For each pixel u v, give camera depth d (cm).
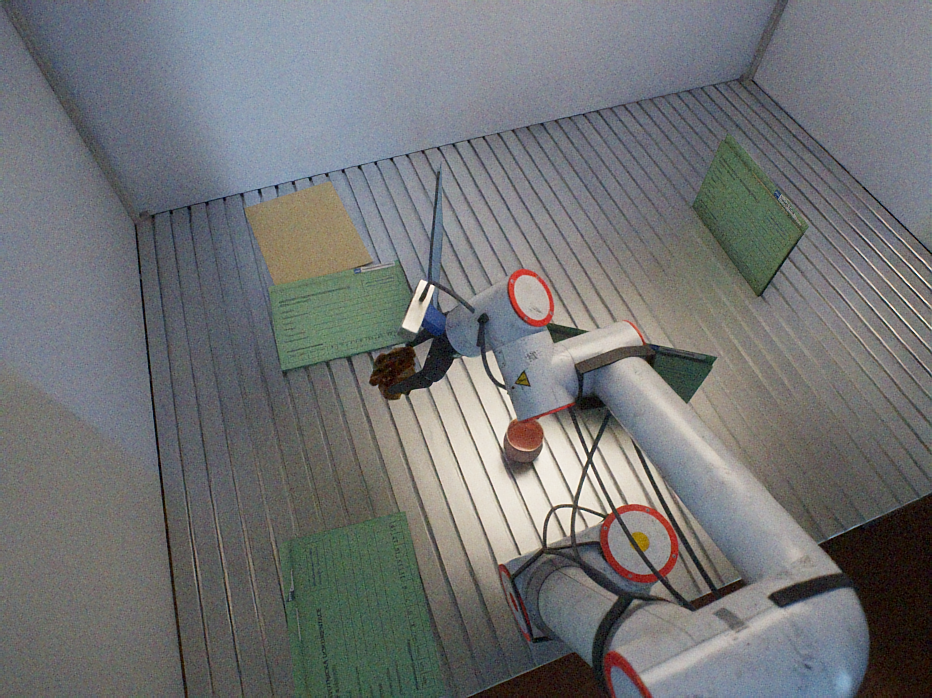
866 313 140.4
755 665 45.8
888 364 132.7
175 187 150.9
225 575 107.8
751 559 56.1
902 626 180.7
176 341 133.6
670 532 89.8
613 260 148.2
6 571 62.0
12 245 84.8
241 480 116.3
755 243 138.6
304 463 118.5
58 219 104.3
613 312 139.5
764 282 139.0
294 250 148.0
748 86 188.8
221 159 149.3
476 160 167.6
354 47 138.3
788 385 130.2
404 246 149.8
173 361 130.8
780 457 120.3
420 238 151.3
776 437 122.7
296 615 103.2
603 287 143.5
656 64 174.2
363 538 110.0
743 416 125.9
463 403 126.1
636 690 46.9
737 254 145.8
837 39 158.5
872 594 185.8
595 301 141.2
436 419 124.1
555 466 120.0
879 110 153.3
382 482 116.5
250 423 124.3
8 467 68.1
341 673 97.9
